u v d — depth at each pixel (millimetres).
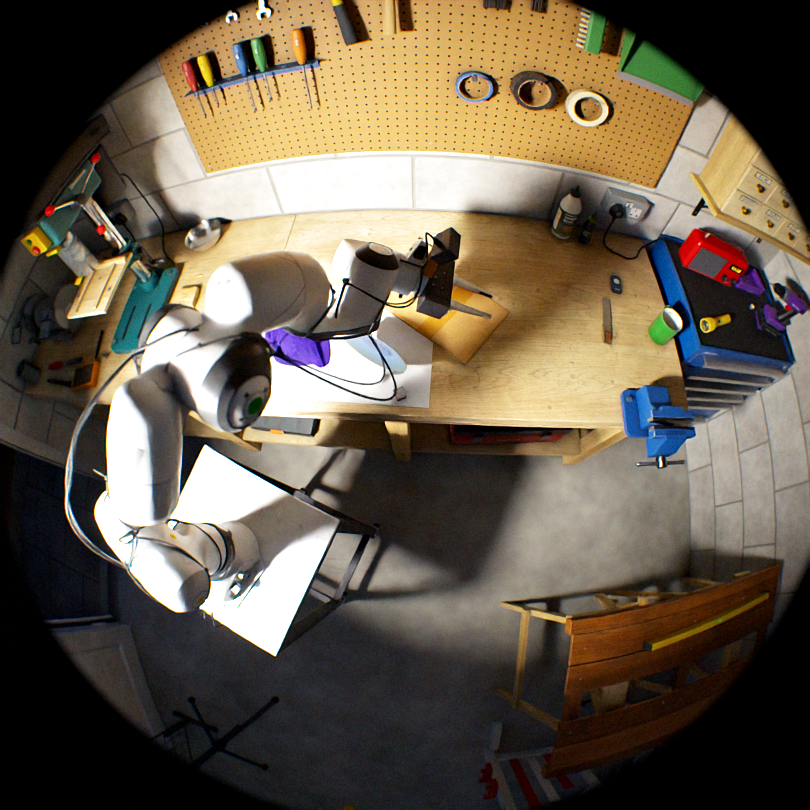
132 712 1053
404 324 1006
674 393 930
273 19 473
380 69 653
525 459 1783
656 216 1017
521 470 1765
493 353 975
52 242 541
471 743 1279
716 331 937
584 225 1051
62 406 1250
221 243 1143
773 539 952
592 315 1016
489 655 1462
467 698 1382
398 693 1400
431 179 1036
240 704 1339
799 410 899
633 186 926
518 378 951
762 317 917
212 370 378
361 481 1761
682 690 719
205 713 1293
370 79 682
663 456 809
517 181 1009
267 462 1794
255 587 763
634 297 1042
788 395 971
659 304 1035
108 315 1067
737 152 565
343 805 1099
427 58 619
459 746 1274
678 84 482
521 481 1747
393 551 1649
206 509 825
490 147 876
